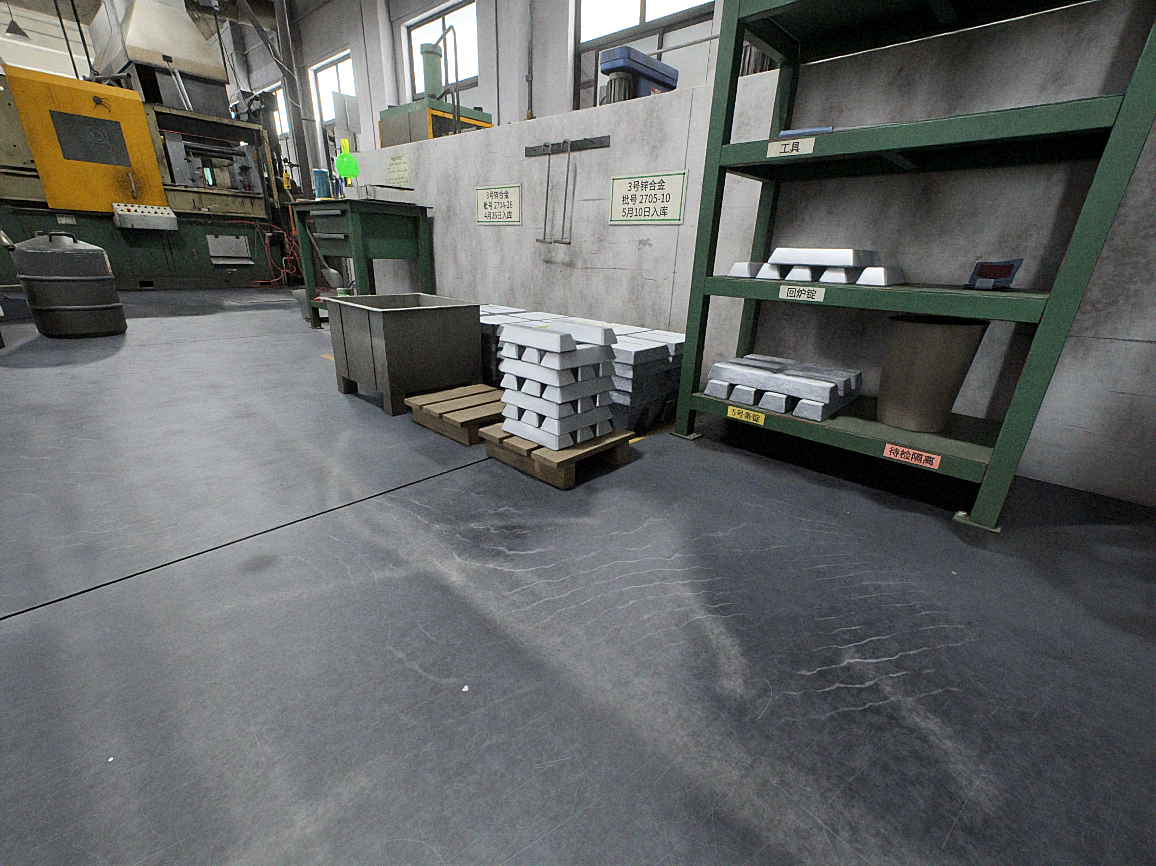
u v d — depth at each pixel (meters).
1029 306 1.100
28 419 1.729
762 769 0.645
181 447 1.548
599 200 2.363
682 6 5.666
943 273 1.565
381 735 0.671
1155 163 1.252
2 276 4.853
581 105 8.296
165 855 0.541
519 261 2.825
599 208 2.374
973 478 1.238
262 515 1.187
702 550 1.107
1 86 4.608
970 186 1.480
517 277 2.867
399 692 0.735
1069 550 1.166
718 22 5.302
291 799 0.594
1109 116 0.971
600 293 2.487
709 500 1.332
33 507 1.193
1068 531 1.247
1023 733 0.712
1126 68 1.250
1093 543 1.199
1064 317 1.069
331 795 0.599
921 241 1.583
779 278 1.515
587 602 0.932
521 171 2.656
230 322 3.764
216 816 0.576
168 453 1.503
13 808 0.583
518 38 6.822
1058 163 1.356
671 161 2.078
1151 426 1.354
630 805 0.598
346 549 1.067
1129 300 1.328
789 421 1.509
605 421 1.517
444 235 3.239
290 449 1.560
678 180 2.069
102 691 0.727
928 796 0.624
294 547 1.069
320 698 0.722
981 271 1.355
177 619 0.862
